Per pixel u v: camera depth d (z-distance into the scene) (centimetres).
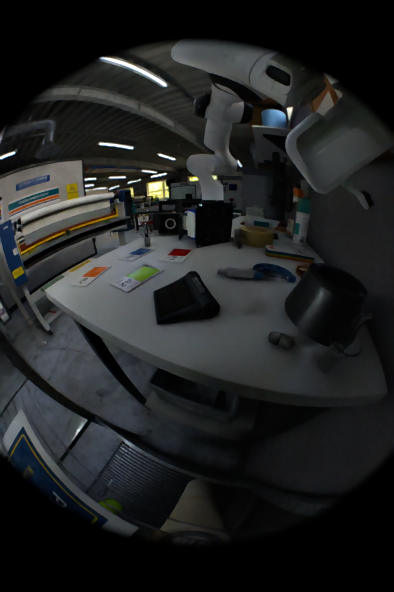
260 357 15.0
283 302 22.7
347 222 25.0
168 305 21.3
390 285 11.2
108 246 409.7
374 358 10.7
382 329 12.0
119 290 26.9
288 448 23.8
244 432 53.8
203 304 19.2
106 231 186.4
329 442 12.1
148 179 1085.0
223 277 29.8
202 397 68.0
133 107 144.0
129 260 39.1
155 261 37.8
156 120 217.0
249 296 24.4
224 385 13.8
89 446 48.1
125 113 173.8
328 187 10.0
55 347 110.5
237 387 13.2
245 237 47.4
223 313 21.2
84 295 25.8
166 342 17.2
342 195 25.0
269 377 12.9
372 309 15.7
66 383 82.9
